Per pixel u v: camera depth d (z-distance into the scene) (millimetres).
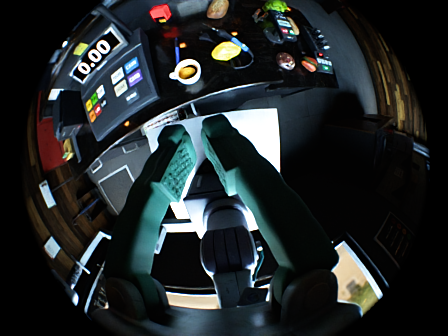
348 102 1125
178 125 62
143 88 233
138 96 239
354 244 345
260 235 831
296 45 327
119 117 255
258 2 190
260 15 250
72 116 165
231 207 255
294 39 247
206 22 193
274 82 299
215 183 325
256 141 455
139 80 217
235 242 129
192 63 222
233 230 150
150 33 177
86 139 271
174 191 54
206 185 321
